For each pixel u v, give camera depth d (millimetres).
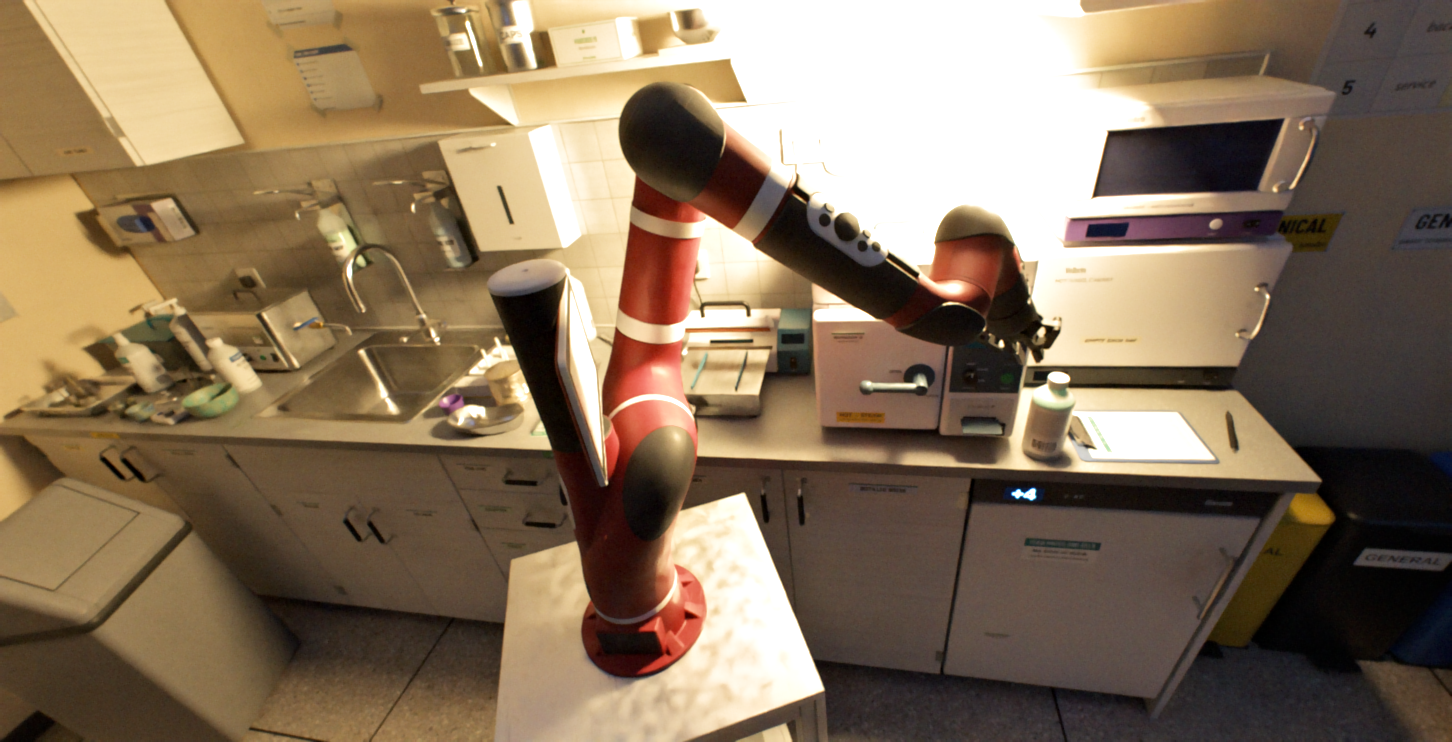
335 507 1648
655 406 757
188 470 1680
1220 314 1106
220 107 1594
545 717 805
